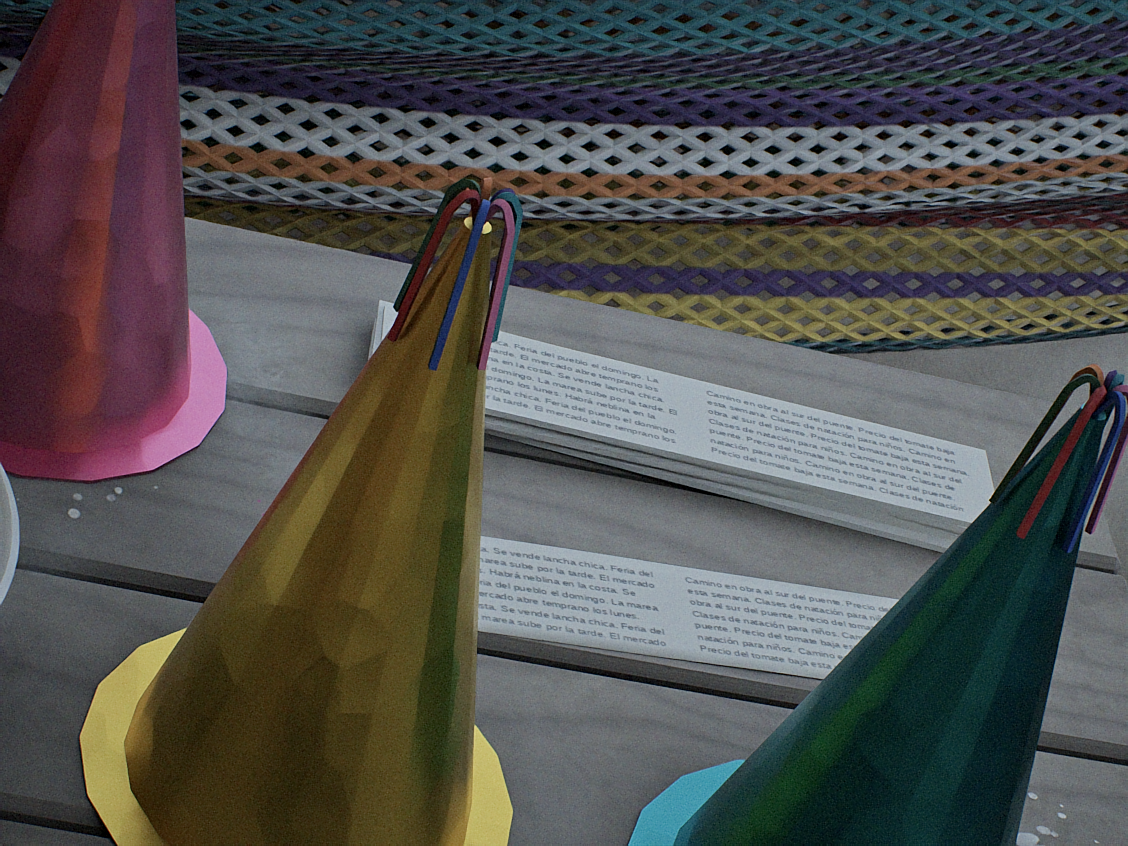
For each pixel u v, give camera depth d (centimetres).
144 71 67.7
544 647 71.8
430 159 123.8
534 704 69.8
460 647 60.5
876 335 134.2
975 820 60.8
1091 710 76.7
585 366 80.7
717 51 122.7
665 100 126.8
